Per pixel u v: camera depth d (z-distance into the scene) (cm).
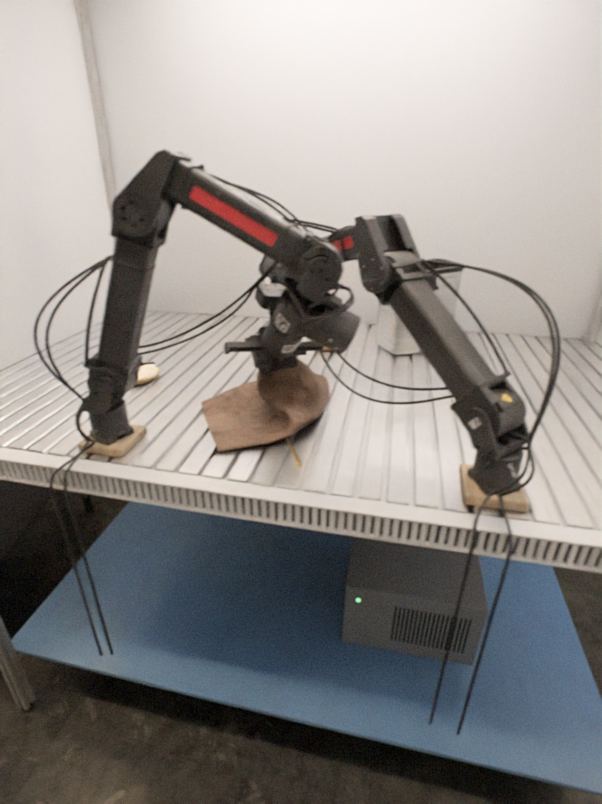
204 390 96.3
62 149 118.5
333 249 60.1
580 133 107.8
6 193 103.1
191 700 124.4
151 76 122.9
